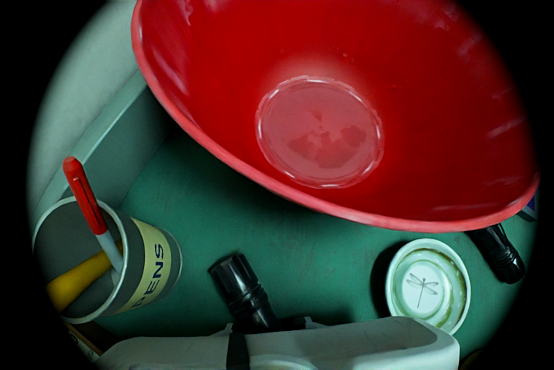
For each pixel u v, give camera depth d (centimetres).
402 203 16.8
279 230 22.1
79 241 15.0
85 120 16.3
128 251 11.4
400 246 22.8
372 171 24.2
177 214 21.7
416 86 23.5
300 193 7.5
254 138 23.9
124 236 11.5
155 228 17.5
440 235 23.7
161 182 22.5
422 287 20.8
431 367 7.9
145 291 13.9
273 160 23.8
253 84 25.0
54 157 14.8
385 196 19.6
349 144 25.6
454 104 20.0
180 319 18.7
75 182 9.9
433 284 21.0
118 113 16.9
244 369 8.1
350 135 26.0
